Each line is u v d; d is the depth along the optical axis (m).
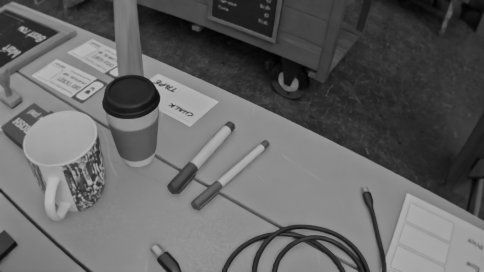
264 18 1.612
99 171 0.410
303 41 1.599
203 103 0.579
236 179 0.487
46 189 0.360
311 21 1.517
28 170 0.466
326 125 1.790
